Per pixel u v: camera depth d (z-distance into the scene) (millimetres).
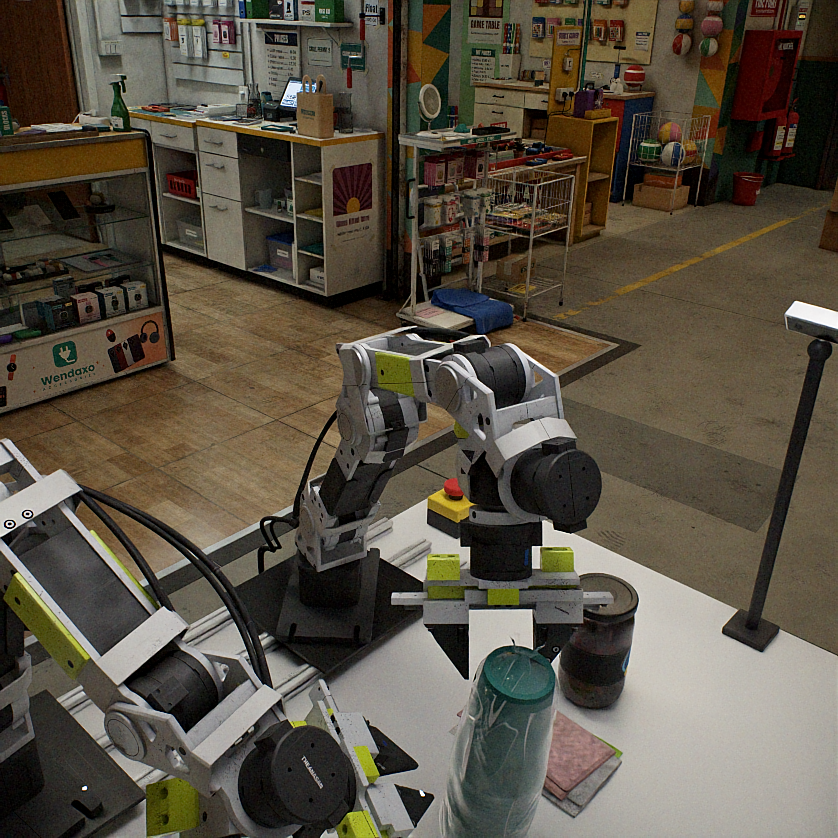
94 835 904
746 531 2871
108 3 5428
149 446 3316
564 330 4593
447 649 791
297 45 4943
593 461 706
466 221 4935
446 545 1400
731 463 3298
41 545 648
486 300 4669
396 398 957
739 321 4799
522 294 4709
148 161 3631
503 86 7903
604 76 7783
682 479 3177
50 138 3324
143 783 940
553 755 992
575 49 6078
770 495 3087
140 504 2938
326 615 1179
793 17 7653
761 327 4717
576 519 700
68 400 3673
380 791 695
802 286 5435
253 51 5211
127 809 906
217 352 4205
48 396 3624
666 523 2905
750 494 3090
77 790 911
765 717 1076
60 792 908
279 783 559
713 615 1254
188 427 3469
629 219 7031
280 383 3885
